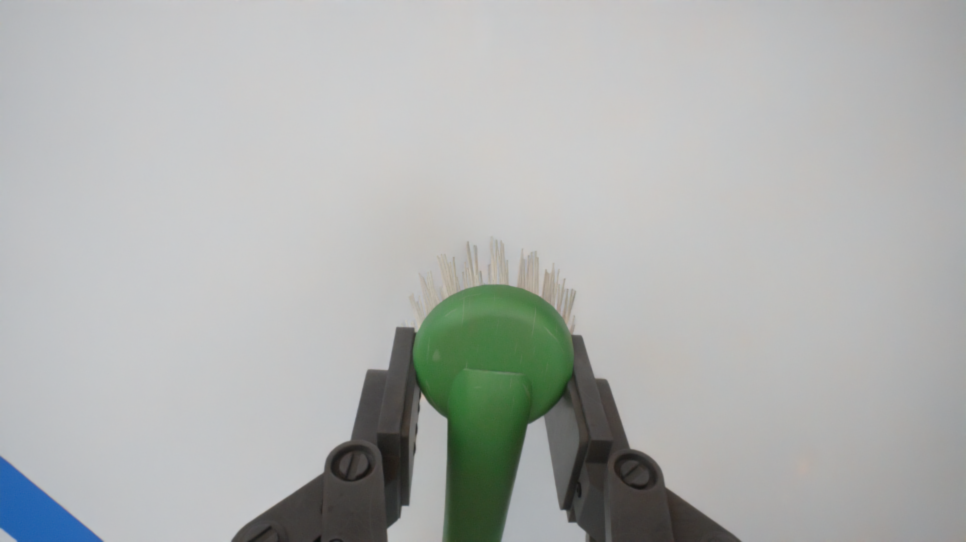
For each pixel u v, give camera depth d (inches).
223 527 9.73
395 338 5.50
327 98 8.81
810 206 9.84
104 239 8.82
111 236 8.82
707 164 9.55
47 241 8.74
